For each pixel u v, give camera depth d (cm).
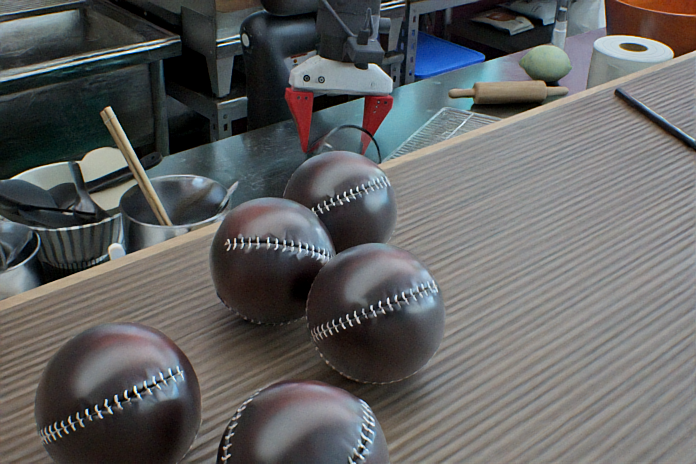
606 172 70.9
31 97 188.2
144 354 37.9
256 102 170.1
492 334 51.6
